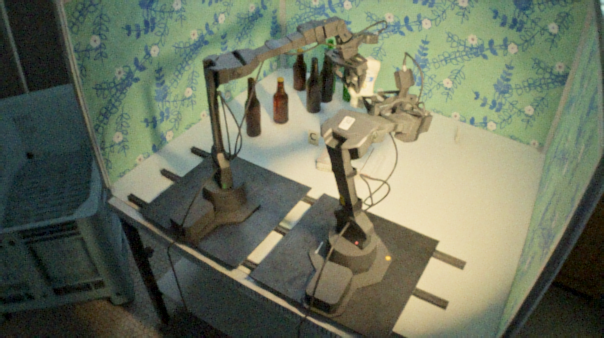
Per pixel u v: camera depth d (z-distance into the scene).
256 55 1.074
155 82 1.436
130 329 1.857
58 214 2.174
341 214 1.055
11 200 2.240
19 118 2.342
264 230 1.243
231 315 1.690
